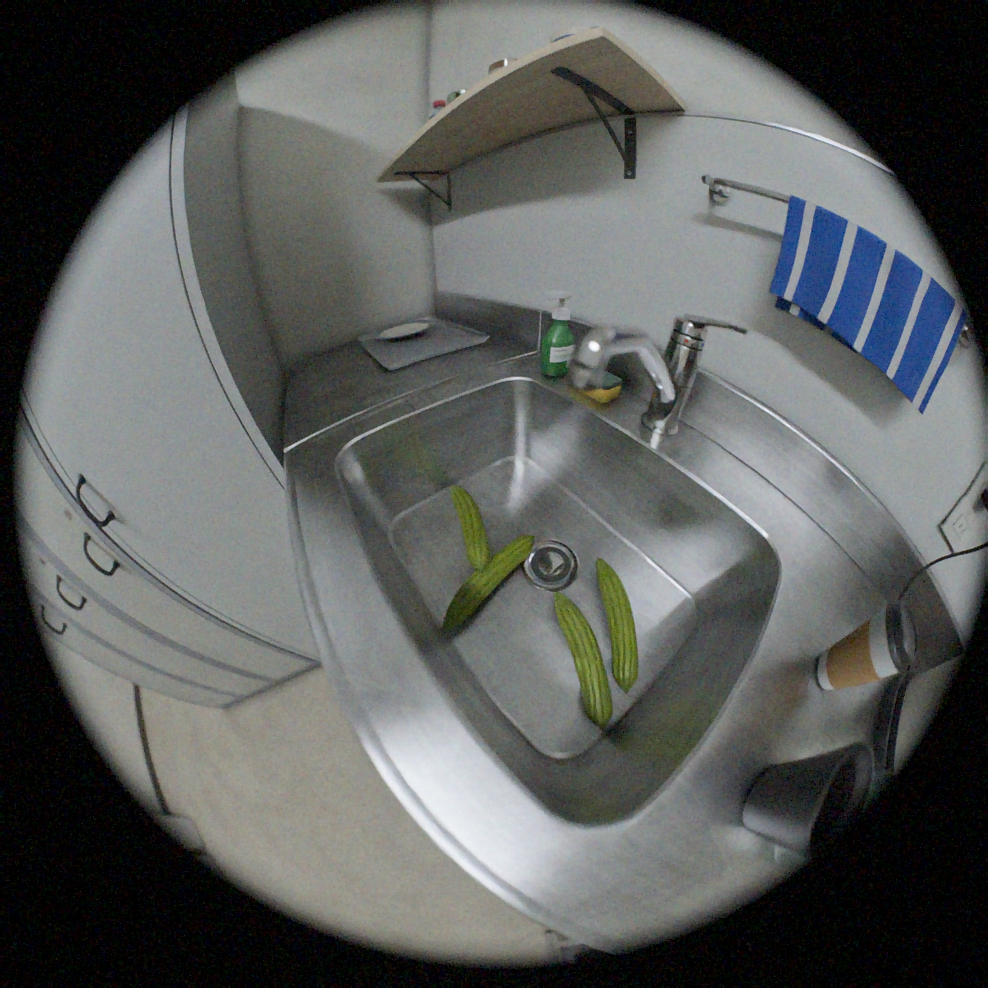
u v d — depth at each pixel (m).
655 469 0.330
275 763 0.393
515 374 0.468
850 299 0.075
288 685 0.660
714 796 0.061
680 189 0.176
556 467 0.503
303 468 0.304
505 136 0.247
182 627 0.282
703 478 0.283
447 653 0.256
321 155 0.267
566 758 0.202
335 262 0.535
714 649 0.204
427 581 0.379
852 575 0.149
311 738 0.529
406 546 0.421
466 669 0.283
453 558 0.407
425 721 0.130
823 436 0.190
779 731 0.078
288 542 0.436
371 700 0.136
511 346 0.577
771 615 0.156
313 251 0.471
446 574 0.388
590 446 0.413
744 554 0.249
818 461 0.198
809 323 0.152
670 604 0.337
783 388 0.221
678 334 0.252
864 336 0.080
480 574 0.351
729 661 0.161
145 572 0.191
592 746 0.209
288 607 0.513
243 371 0.283
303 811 0.274
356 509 0.295
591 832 0.066
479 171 0.375
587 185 0.264
